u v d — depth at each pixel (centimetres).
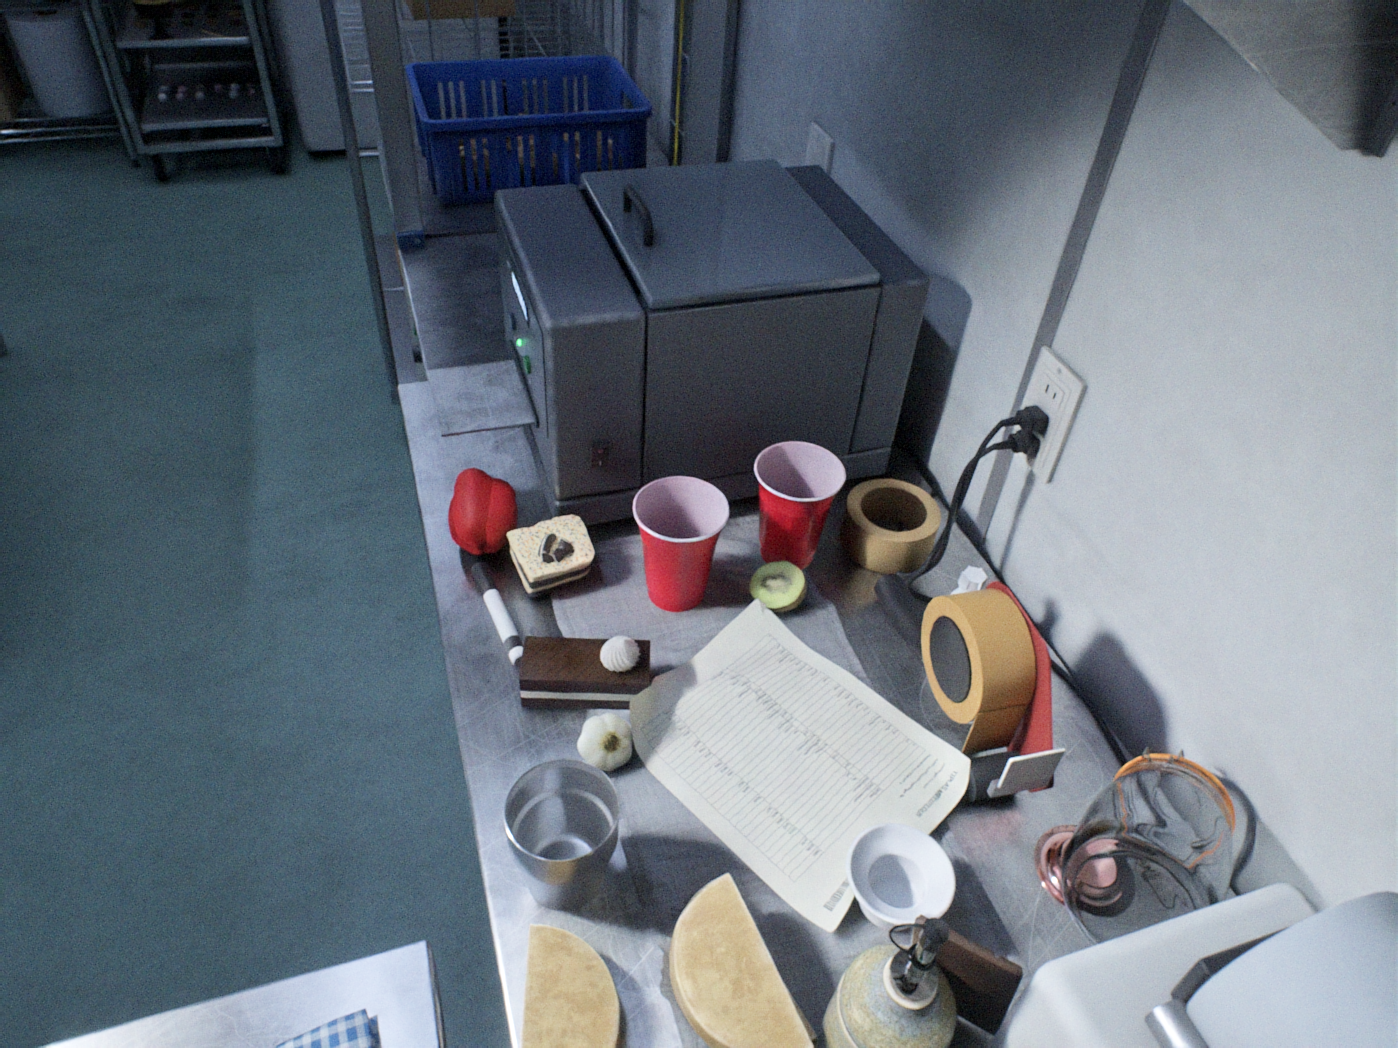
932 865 77.9
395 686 189.0
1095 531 93.6
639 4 204.3
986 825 85.7
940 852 78.0
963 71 101.5
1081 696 96.6
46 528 214.6
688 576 97.5
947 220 108.8
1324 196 65.6
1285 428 71.5
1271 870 79.7
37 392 250.1
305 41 335.4
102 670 187.6
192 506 222.5
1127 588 90.6
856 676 97.0
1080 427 93.2
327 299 291.7
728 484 112.2
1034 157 93.1
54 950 148.9
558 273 98.3
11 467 228.5
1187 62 74.4
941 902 75.1
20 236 308.3
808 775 87.7
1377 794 69.2
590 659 91.2
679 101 162.0
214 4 343.9
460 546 104.0
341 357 269.8
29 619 195.7
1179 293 78.9
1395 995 44.6
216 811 167.4
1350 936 46.6
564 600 102.2
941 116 106.6
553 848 80.7
